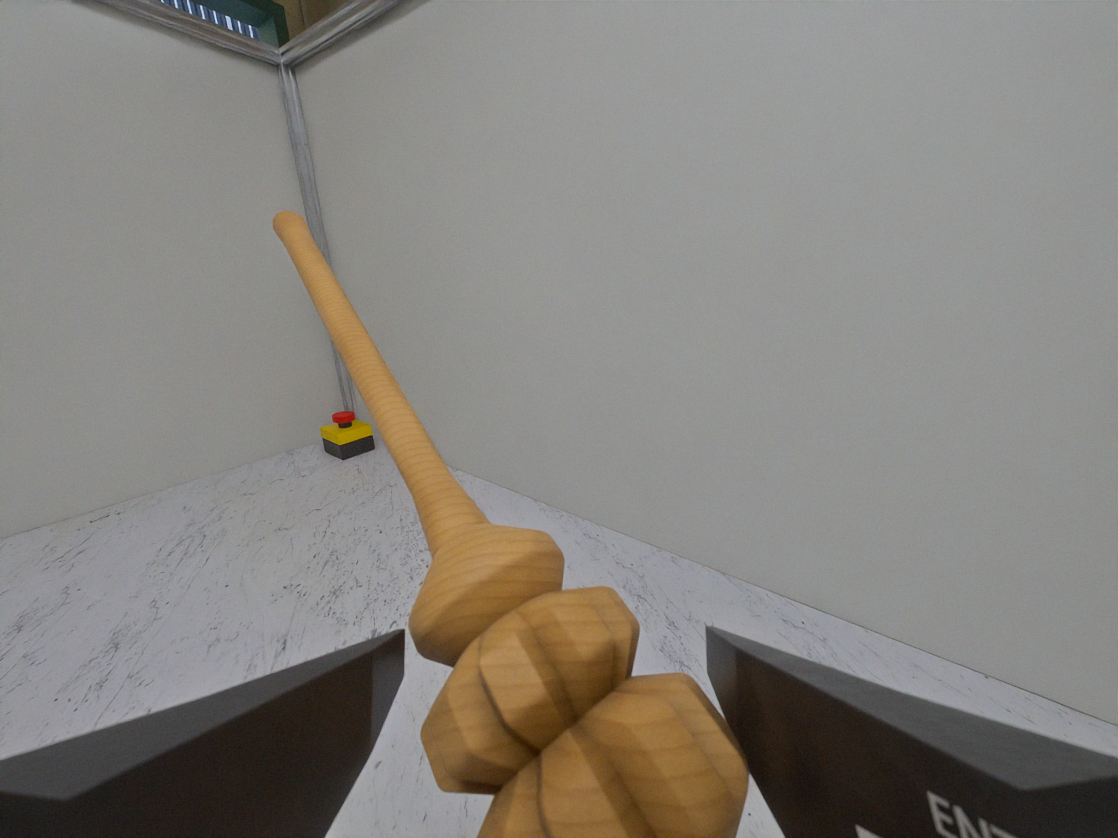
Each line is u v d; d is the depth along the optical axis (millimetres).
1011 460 306
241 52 617
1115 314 258
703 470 454
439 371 676
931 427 328
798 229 340
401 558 499
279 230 214
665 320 429
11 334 502
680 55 352
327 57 611
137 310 588
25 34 466
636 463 503
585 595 85
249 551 509
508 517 585
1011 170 265
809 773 54
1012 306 283
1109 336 262
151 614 413
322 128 668
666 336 434
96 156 528
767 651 69
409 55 521
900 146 292
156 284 599
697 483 463
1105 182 245
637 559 500
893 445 346
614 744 62
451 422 698
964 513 331
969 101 267
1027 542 314
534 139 455
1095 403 273
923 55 273
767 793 63
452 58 486
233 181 646
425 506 107
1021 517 312
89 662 361
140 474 628
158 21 542
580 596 78
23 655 367
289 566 483
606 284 456
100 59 514
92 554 501
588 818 54
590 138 419
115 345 577
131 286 578
